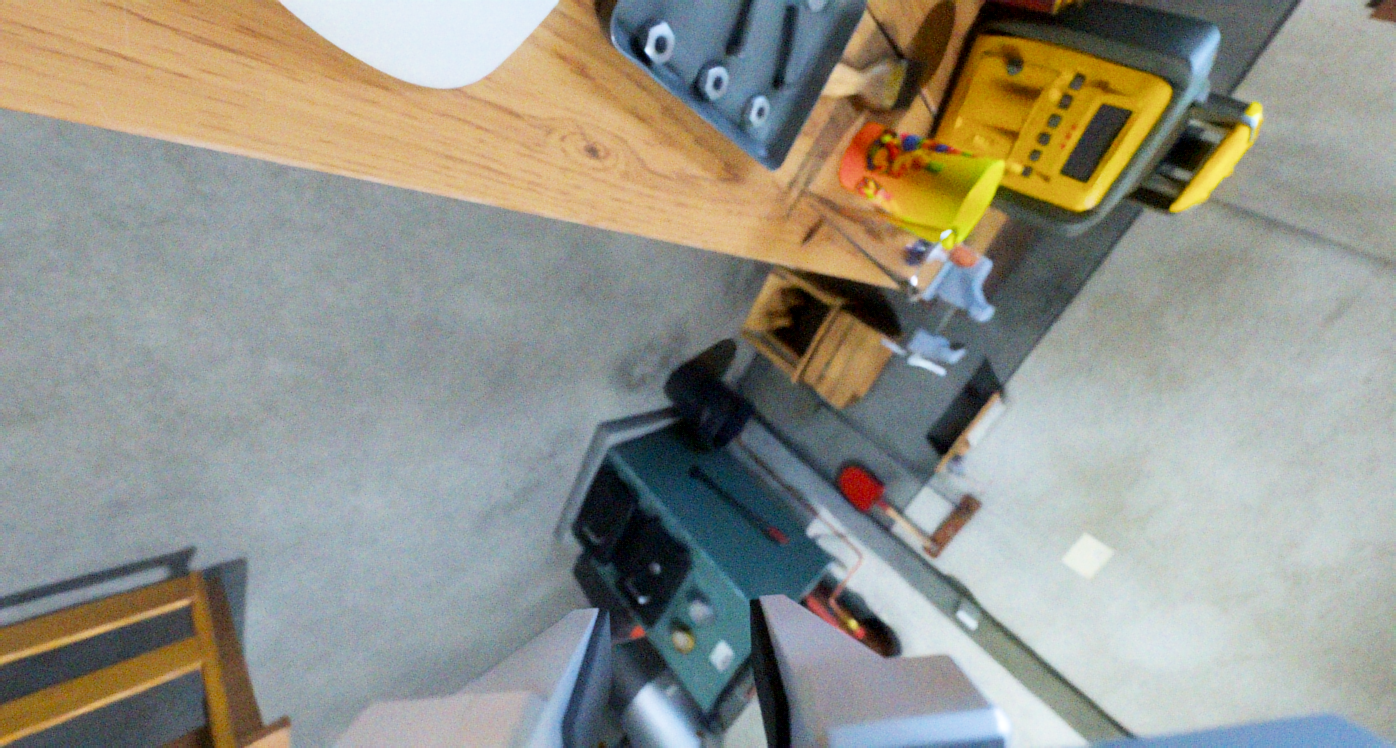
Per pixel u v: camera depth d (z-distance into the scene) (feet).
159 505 3.253
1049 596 6.328
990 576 6.742
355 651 5.615
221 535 3.683
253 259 2.870
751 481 7.333
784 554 6.223
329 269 3.191
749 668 5.284
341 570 4.756
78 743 3.787
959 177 1.293
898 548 7.327
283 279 3.037
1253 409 5.092
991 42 1.542
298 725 5.638
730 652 5.477
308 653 5.081
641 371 6.542
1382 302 4.518
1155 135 1.373
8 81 0.410
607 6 0.695
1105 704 6.026
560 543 7.705
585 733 0.216
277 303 3.087
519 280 4.314
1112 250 5.724
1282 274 4.904
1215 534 5.329
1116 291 5.726
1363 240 4.323
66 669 3.407
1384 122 2.796
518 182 0.800
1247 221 5.032
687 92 0.922
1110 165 1.455
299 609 4.653
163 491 3.222
